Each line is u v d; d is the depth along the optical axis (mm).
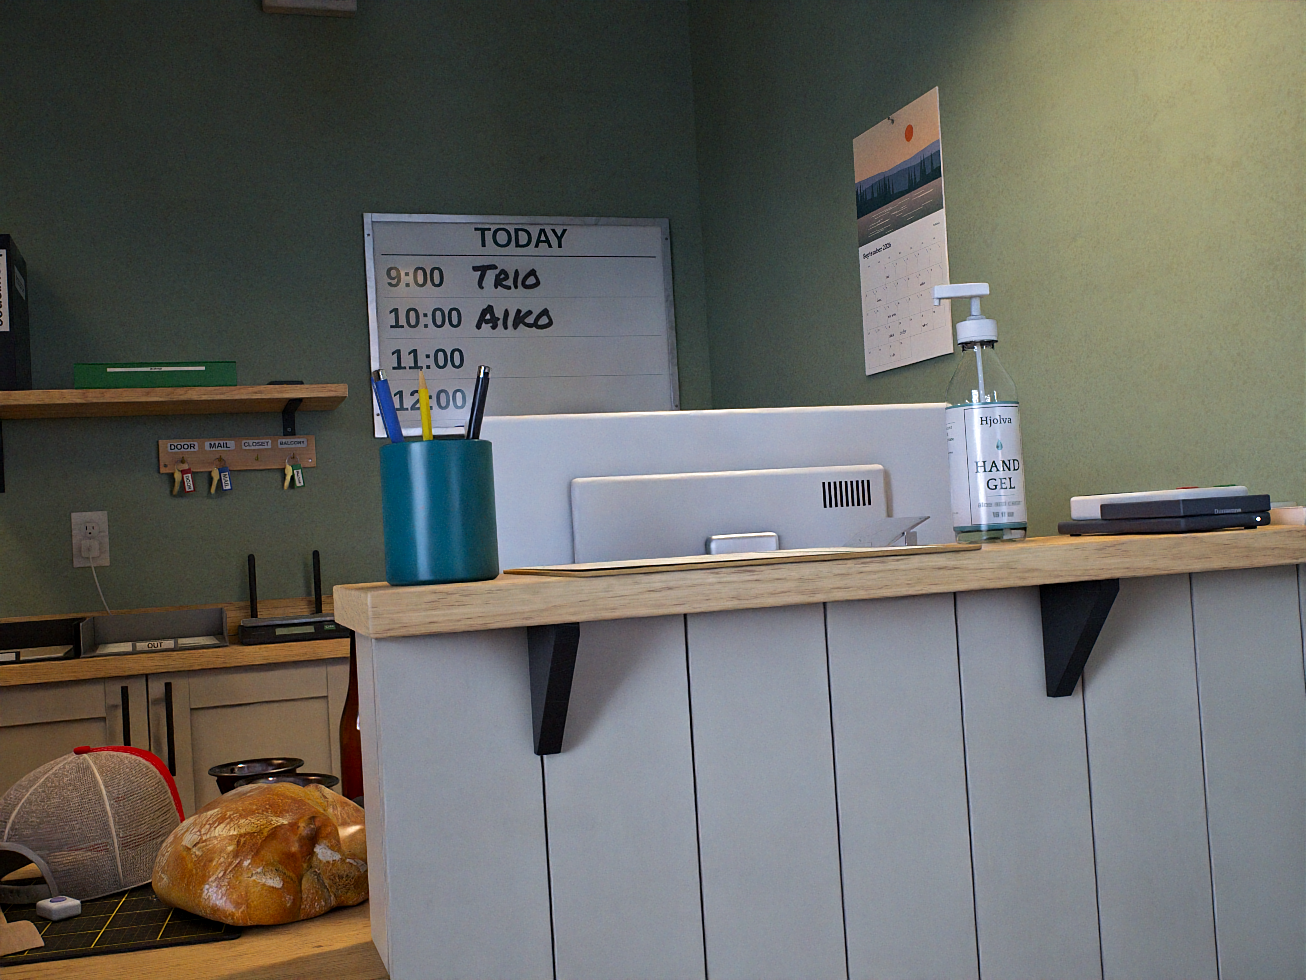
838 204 2593
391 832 958
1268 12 1558
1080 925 1134
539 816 992
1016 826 1119
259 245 2947
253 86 2959
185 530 2871
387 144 3046
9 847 1223
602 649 1013
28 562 2772
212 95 2931
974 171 2146
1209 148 1657
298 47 2993
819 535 1304
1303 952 1205
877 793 1080
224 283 2920
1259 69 1574
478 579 943
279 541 2931
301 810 1170
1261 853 1196
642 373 3203
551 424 1240
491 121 3124
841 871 1070
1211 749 1184
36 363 2795
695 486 1266
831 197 2619
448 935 967
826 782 1066
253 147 2953
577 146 3187
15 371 2535
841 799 1070
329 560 2963
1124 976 1145
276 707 2537
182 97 2911
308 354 2969
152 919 1154
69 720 2423
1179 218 1712
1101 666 1152
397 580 939
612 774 1011
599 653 1013
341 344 2993
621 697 1016
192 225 2905
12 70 2806
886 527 1107
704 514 1268
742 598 941
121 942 1090
